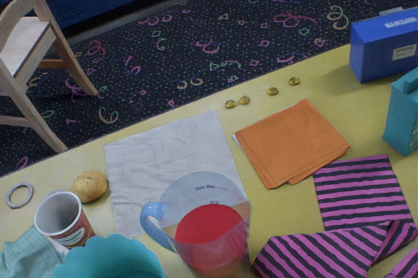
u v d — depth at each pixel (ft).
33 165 3.431
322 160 2.917
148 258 2.545
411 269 2.399
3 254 2.985
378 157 2.871
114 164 3.271
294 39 7.233
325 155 2.932
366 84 3.228
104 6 8.050
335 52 3.462
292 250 2.585
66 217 2.912
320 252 2.552
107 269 2.705
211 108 3.388
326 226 2.683
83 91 7.536
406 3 7.223
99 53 8.016
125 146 3.345
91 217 3.060
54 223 2.857
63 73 7.912
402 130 2.701
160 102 7.031
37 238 3.049
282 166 2.950
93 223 3.031
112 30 8.322
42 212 2.757
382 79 3.226
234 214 2.422
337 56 3.435
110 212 3.052
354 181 2.811
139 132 3.397
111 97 7.315
